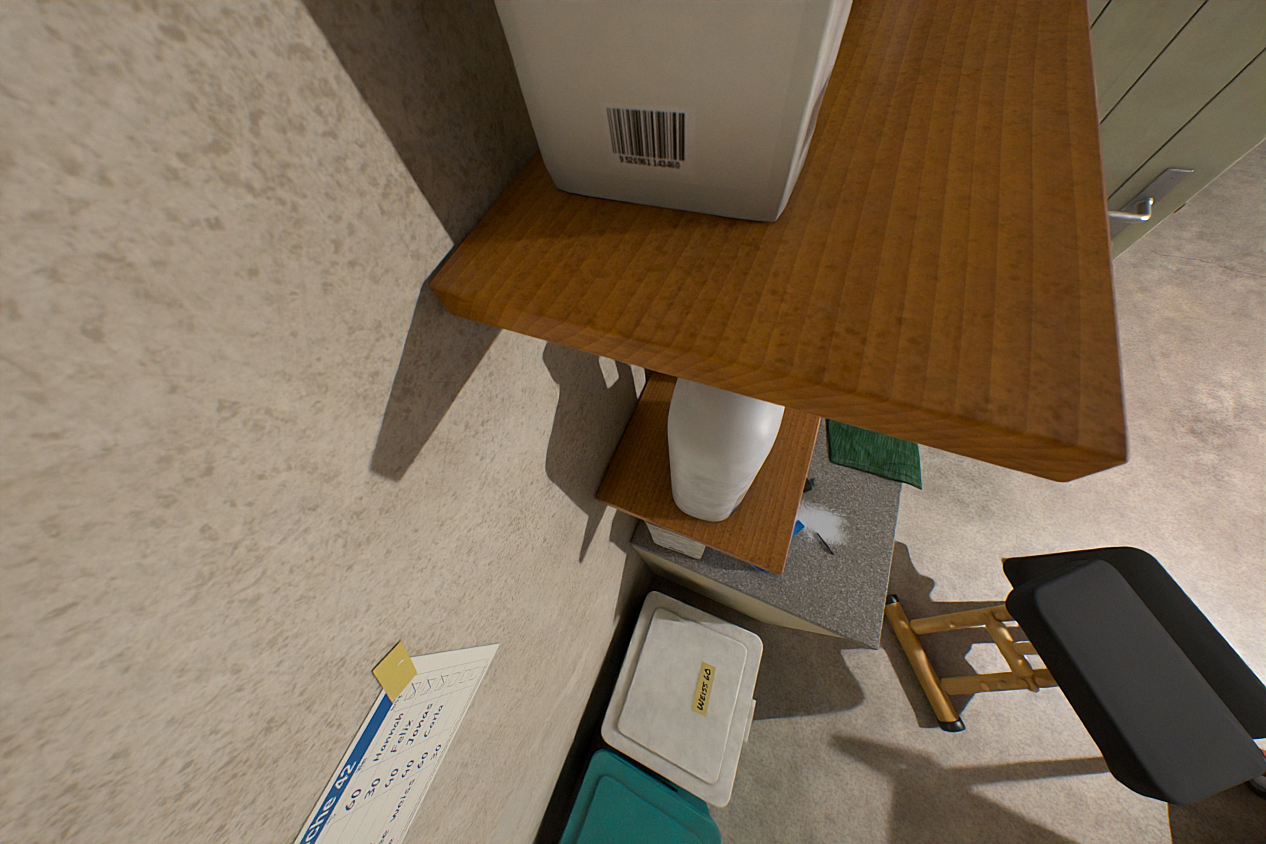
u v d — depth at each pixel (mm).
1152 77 687
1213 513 1409
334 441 153
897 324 121
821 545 773
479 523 267
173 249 98
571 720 863
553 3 117
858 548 761
